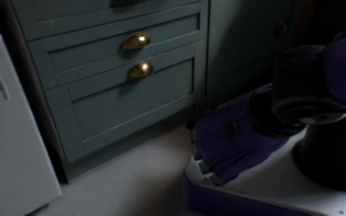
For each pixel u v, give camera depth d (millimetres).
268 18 1331
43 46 763
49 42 768
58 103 856
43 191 941
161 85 1094
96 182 1097
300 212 654
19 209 916
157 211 979
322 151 687
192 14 1039
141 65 970
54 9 750
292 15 1427
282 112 383
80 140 962
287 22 469
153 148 1244
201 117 660
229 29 1198
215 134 551
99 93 938
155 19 941
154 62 1014
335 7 1503
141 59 979
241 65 1360
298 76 361
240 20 1216
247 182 713
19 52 826
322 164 701
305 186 699
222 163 552
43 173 911
